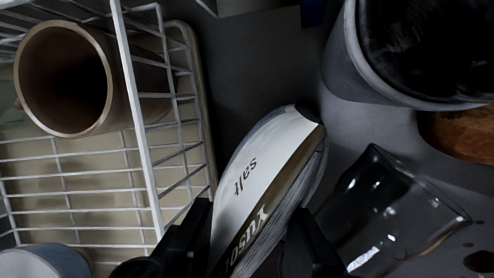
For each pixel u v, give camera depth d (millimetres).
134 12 195
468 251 238
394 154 236
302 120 96
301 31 234
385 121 233
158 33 185
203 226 78
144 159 157
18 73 169
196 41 243
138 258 61
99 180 307
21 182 334
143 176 293
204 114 249
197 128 268
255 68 249
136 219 306
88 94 223
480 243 235
